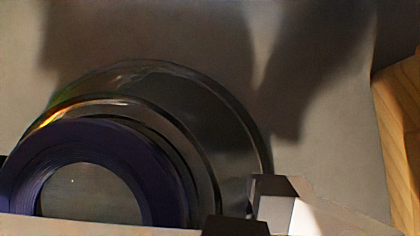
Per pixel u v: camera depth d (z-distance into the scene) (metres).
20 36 0.119
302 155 0.114
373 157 0.113
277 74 0.113
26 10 0.118
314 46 0.111
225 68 0.114
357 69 0.111
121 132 0.067
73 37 0.117
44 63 0.119
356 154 0.113
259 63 0.113
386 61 0.110
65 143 0.070
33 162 0.070
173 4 0.114
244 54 0.113
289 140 0.114
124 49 0.116
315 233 0.074
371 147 0.112
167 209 0.068
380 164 0.113
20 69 0.120
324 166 0.114
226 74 0.114
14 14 0.118
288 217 0.081
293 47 0.112
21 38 0.119
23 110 0.121
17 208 0.071
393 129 0.098
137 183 0.068
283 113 0.114
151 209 0.068
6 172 0.070
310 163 0.114
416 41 0.108
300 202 0.077
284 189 0.083
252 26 0.112
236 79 0.114
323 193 0.115
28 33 0.118
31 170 0.070
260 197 0.079
